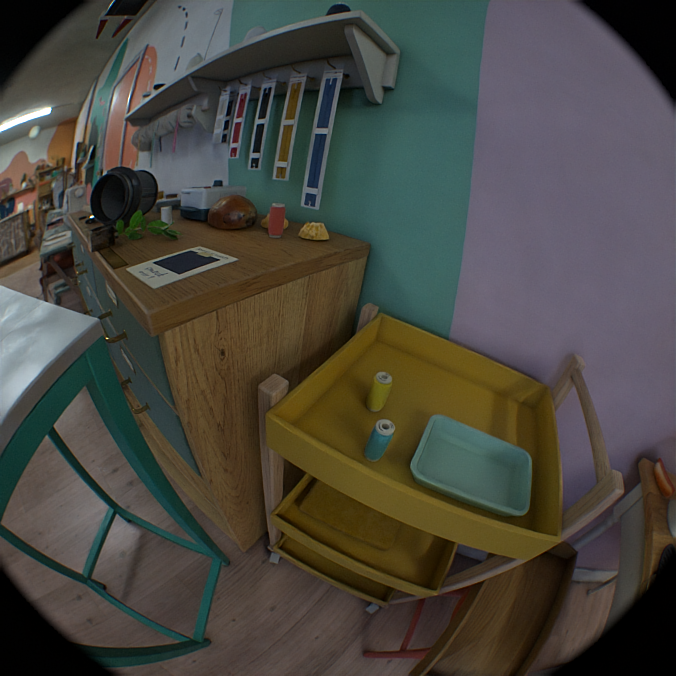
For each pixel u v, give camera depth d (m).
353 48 0.285
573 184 0.282
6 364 0.091
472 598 0.273
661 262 0.195
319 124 0.436
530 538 0.167
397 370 0.482
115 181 0.445
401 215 0.494
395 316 0.580
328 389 0.416
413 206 0.474
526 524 0.222
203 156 0.734
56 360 0.122
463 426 0.340
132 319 0.289
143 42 0.727
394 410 0.396
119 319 0.348
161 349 0.251
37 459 0.563
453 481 0.288
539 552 0.165
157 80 0.752
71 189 0.996
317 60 0.408
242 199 0.476
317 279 0.426
